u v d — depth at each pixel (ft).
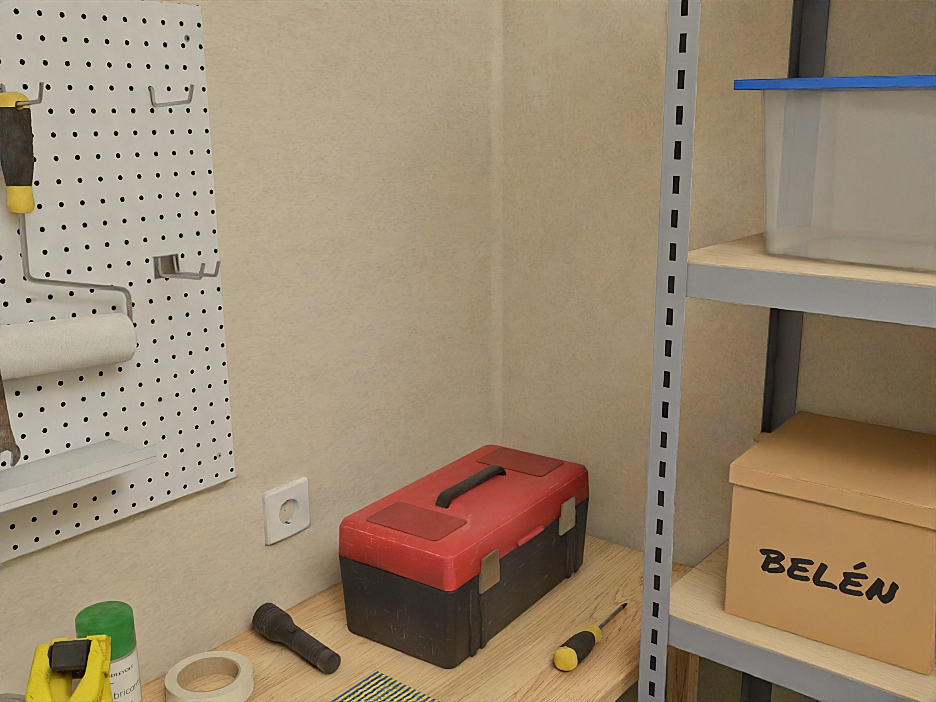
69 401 3.668
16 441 3.527
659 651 4.006
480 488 4.828
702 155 4.838
